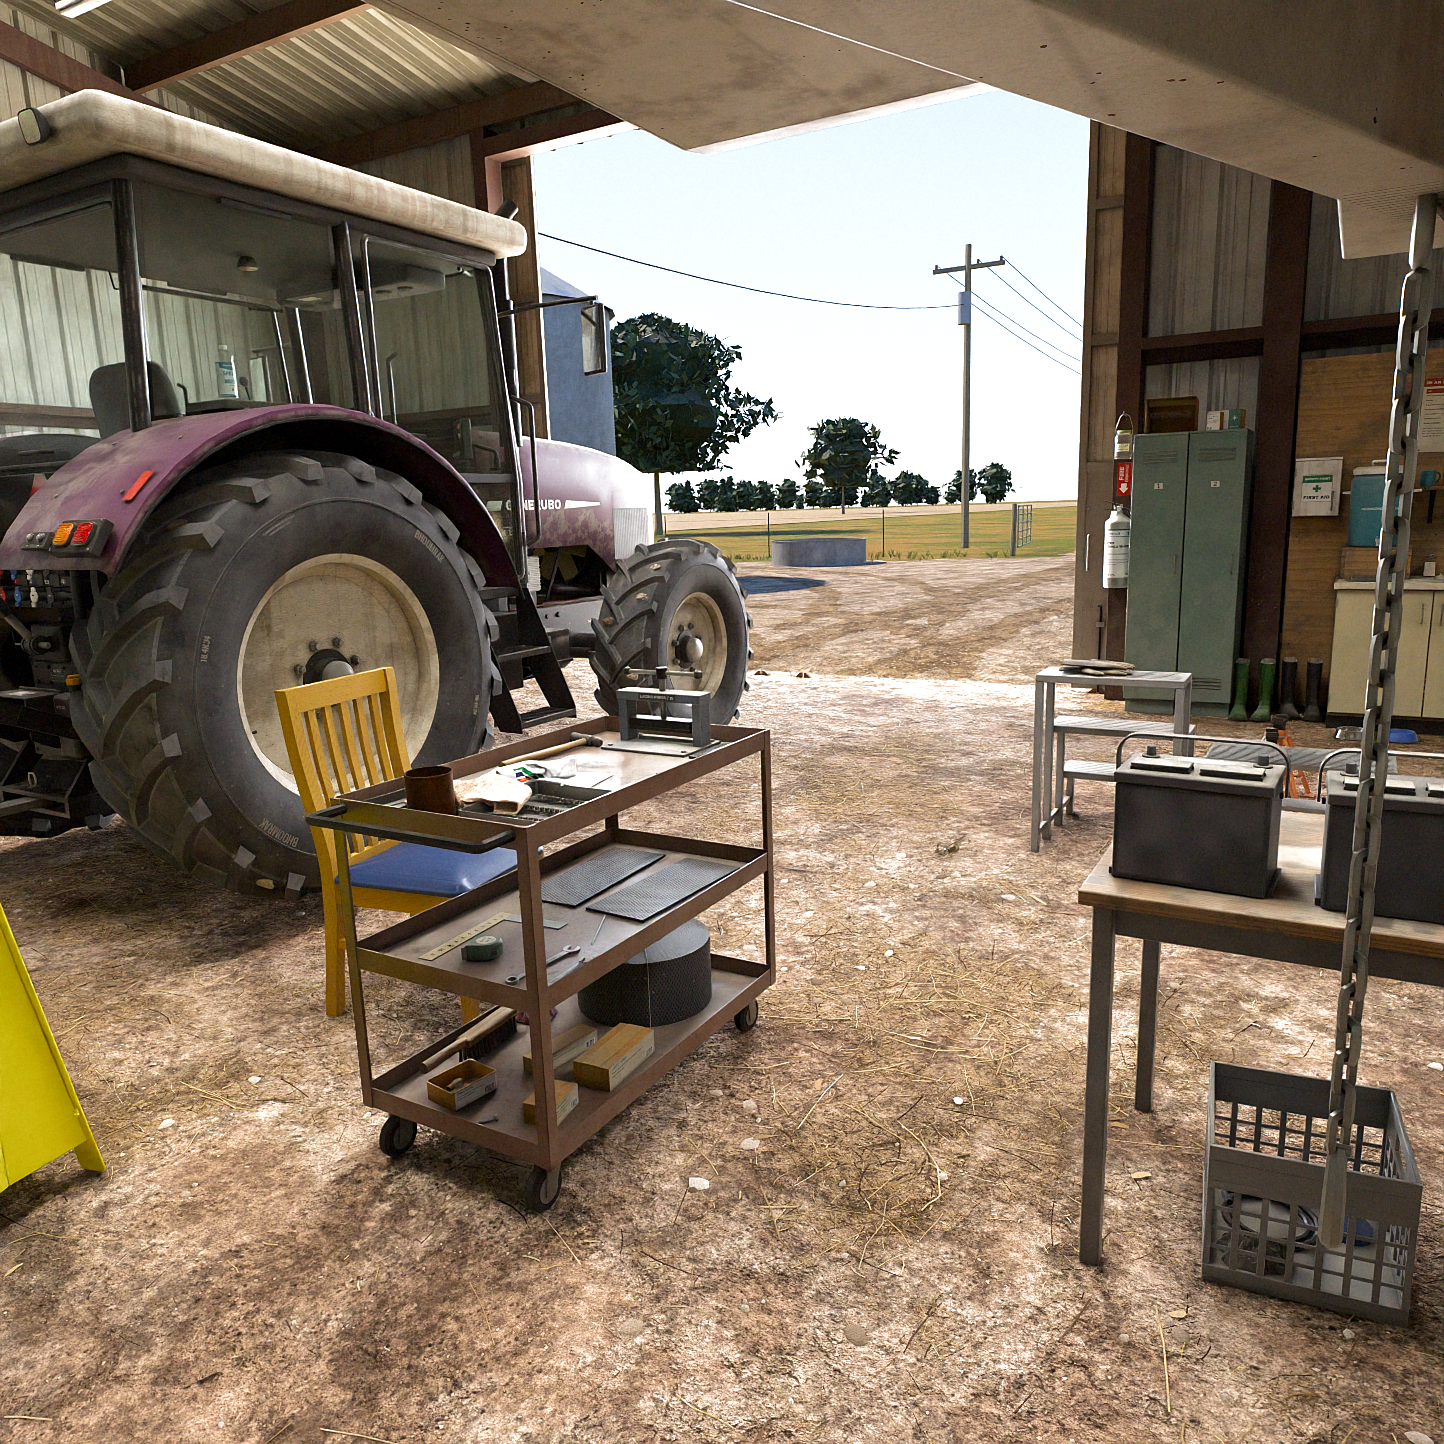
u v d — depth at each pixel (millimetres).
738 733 2935
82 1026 3189
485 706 4502
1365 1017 2987
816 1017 3094
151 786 3379
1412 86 709
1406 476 879
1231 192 6976
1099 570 7905
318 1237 2212
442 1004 3255
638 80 1162
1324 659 7028
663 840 3135
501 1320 1967
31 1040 2291
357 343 4289
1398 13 683
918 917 3815
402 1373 1853
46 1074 2326
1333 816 1745
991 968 3379
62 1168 2481
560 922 2599
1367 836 1728
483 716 4494
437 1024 3128
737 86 1187
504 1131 2336
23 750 4217
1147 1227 2160
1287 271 6652
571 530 6074
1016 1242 2129
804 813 5156
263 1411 1783
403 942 2516
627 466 6602
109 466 3415
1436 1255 2054
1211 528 6817
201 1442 1726
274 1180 2410
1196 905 1817
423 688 4327
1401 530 888
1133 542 7066
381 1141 2445
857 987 3277
